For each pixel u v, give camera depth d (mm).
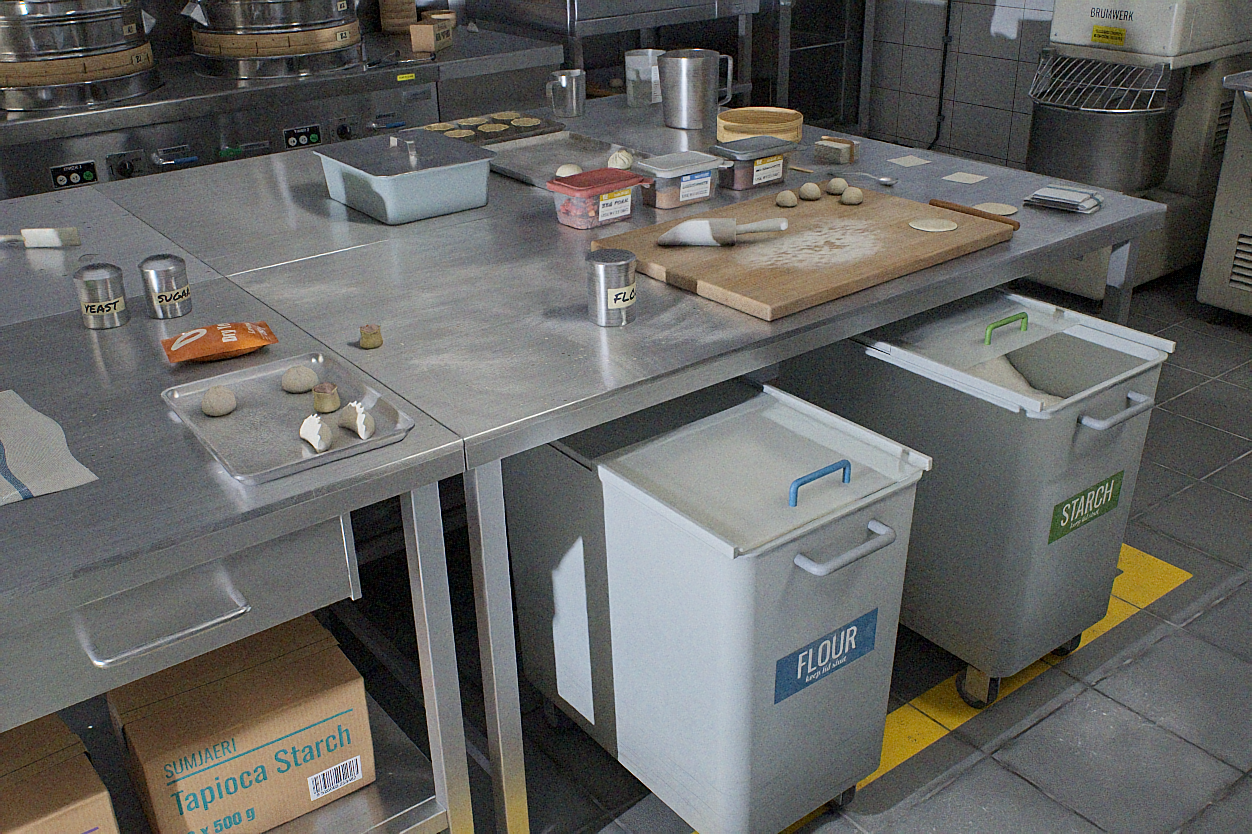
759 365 1755
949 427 2020
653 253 2025
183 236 2272
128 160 3507
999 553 2016
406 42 4377
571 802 2031
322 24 3798
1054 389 2250
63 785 1510
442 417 1533
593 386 1607
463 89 4085
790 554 1570
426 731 2202
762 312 1802
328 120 3833
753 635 1585
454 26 4654
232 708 1637
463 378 1642
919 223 2130
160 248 2208
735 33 5156
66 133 3363
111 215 2414
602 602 1827
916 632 2435
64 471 1423
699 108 2956
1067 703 2227
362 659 2401
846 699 1783
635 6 4482
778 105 5085
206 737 1584
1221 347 3703
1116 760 2089
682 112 2962
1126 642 2387
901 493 1676
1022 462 1921
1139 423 2069
